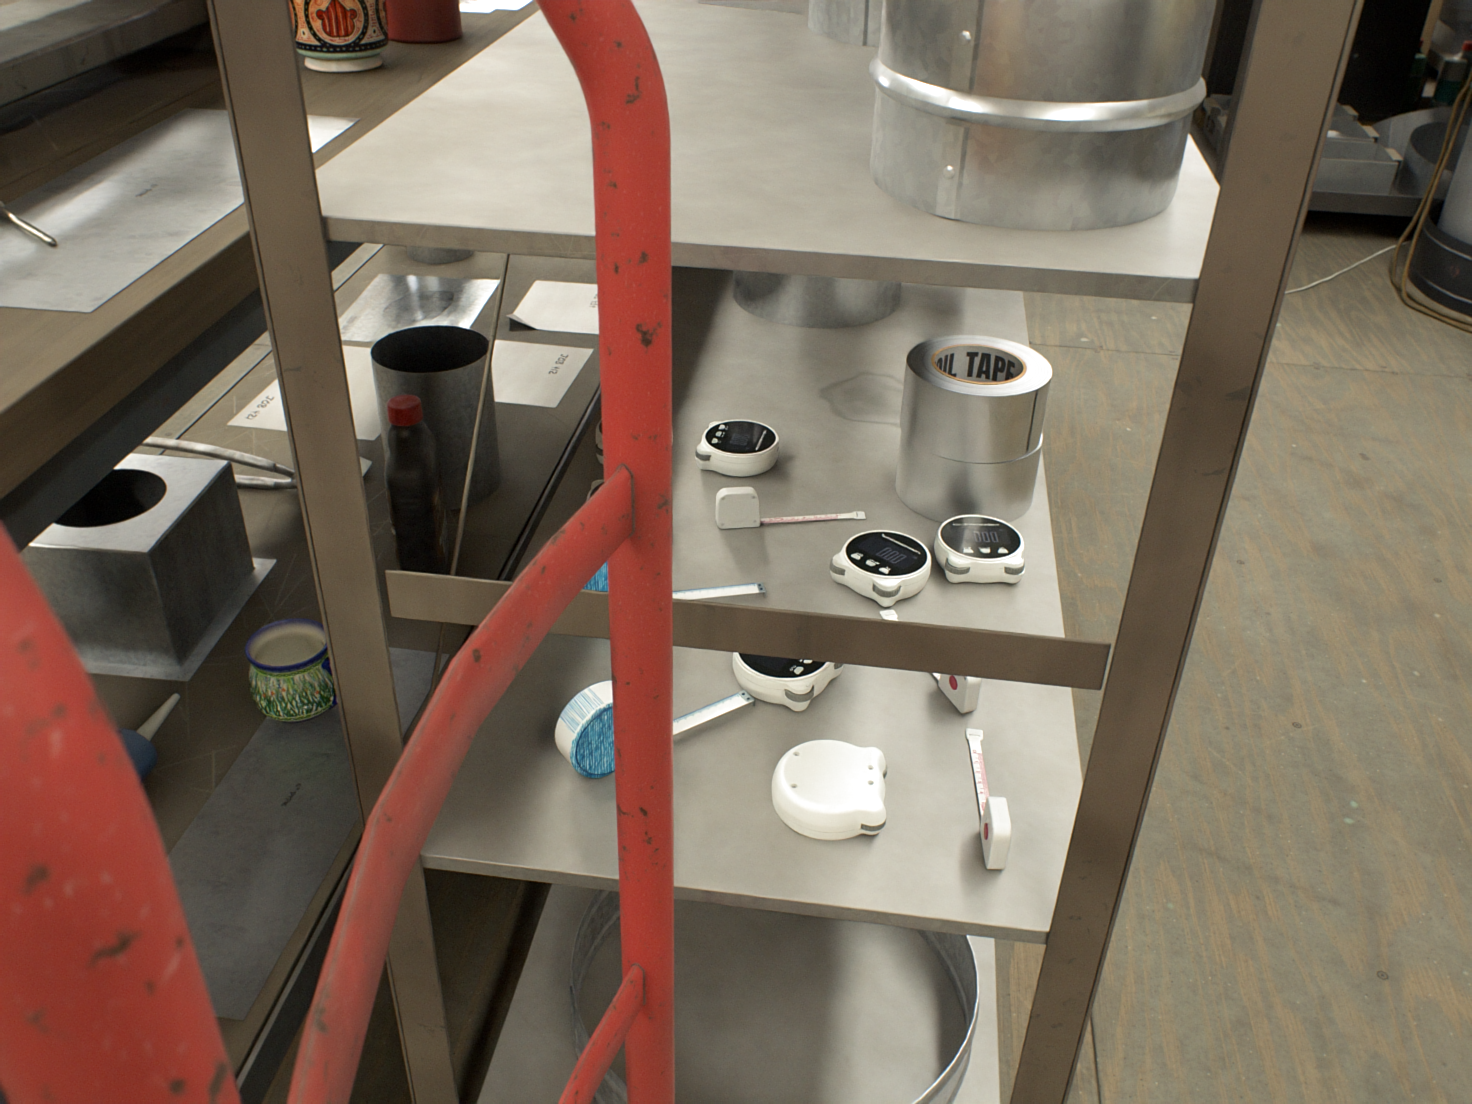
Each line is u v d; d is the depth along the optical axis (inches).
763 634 26.21
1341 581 79.07
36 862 5.40
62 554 53.63
